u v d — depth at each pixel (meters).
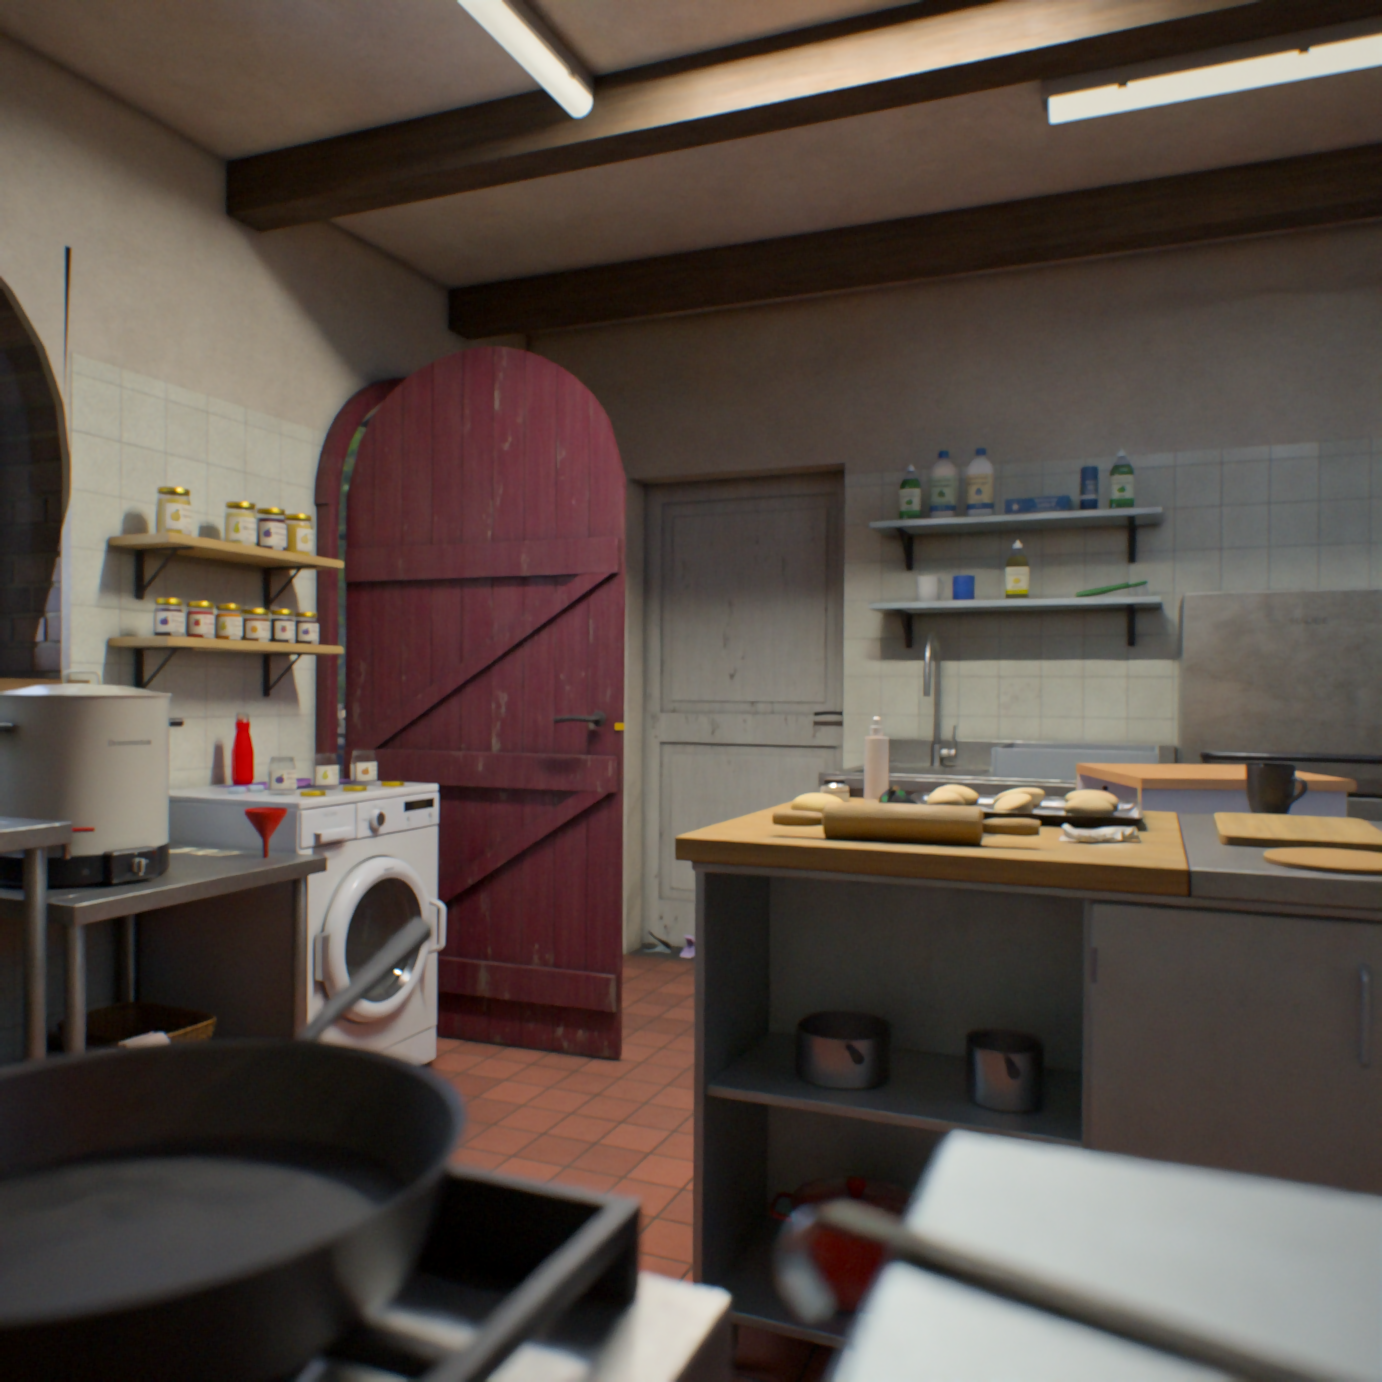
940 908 2.037
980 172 3.394
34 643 2.947
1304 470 3.813
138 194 3.068
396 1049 3.216
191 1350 0.358
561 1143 2.802
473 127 3.020
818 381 4.476
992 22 2.494
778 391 4.540
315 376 3.722
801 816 1.822
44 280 2.811
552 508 3.493
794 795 4.711
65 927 2.176
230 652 3.386
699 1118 1.856
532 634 3.519
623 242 3.944
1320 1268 0.312
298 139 3.220
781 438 4.536
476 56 2.791
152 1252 0.460
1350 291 3.762
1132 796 2.898
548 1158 2.712
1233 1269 0.311
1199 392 3.940
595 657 3.442
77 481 2.900
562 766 3.460
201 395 3.275
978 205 3.624
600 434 3.434
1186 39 2.425
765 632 4.759
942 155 3.289
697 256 4.008
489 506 3.573
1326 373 3.789
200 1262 0.452
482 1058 3.443
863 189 3.515
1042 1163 0.380
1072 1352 0.271
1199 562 3.940
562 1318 0.503
